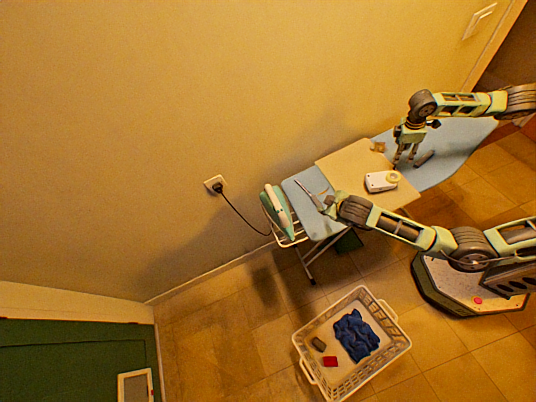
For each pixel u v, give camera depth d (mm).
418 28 847
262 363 1600
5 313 1043
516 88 767
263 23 651
